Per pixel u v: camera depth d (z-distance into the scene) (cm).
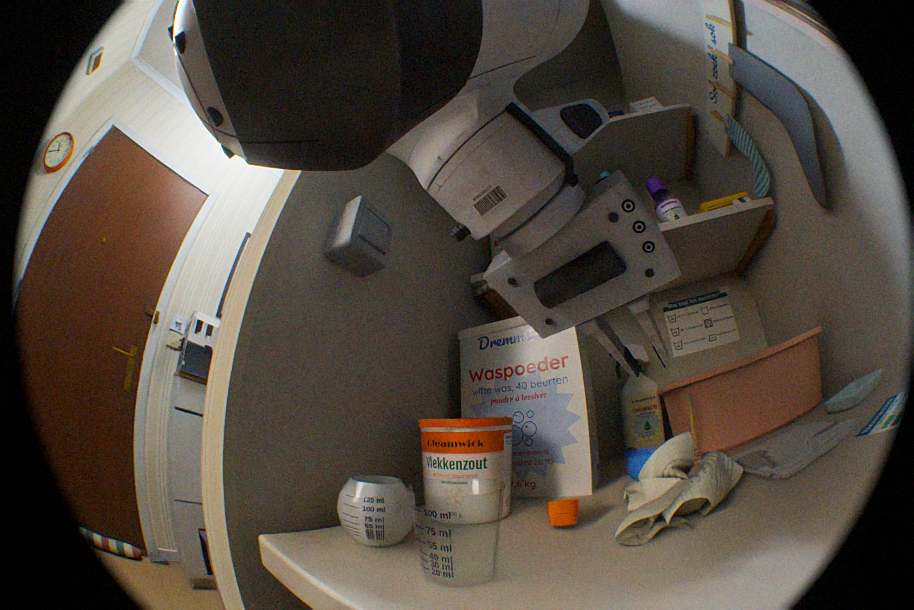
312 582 8.4
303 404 22.6
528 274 19.9
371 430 29.1
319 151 5.6
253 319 20.2
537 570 11.5
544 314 21.6
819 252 20.5
